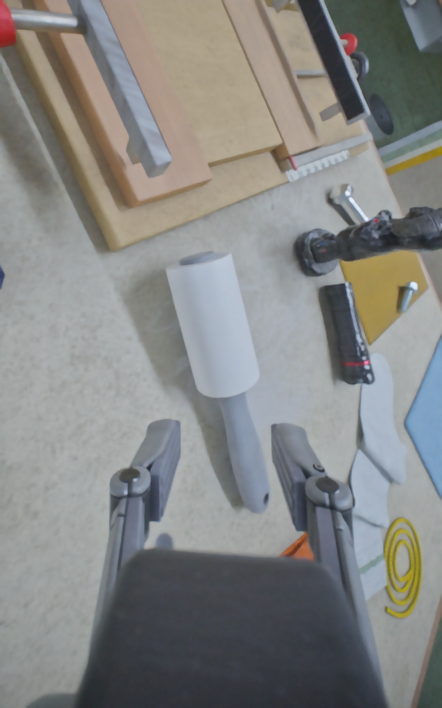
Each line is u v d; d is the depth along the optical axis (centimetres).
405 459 39.0
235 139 29.3
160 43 26.6
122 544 6.8
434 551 39.8
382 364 41.6
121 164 22.0
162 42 26.7
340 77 33.8
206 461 25.1
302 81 41.5
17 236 21.0
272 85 34.4
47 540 18.5
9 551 17.5
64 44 21.5
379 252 29.0
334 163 41.6
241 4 34.3
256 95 32.5
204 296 21.2
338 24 215.0
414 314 50.1
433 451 43.9
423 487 41.4
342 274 41.2
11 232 20.8
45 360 20.4
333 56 33.5
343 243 31.8
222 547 24.4
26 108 23.0
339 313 35.9
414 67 193.8
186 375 25.7
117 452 21.6
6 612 16.9
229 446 24.6
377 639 31.3
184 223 27.5
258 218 34.5
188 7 29.5
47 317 21.0
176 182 24.3
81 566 19.2
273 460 11.8
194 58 28.5
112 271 24.1
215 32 30.9
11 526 17.7
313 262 35.7
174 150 24.8
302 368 33.4
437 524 41.4
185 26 28.7
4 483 18.0
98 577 19.5
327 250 34.0
